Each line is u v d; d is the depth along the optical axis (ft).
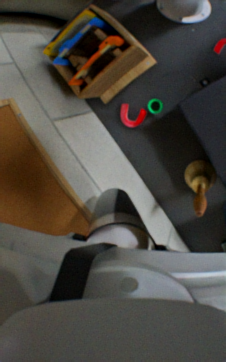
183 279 0.260
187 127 1.240
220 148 0.910
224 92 0.754
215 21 0.728
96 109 1.410
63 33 0.765
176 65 1.035
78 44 0.868
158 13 0.831
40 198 0.738
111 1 0.833
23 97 0.871
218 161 0.949
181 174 1.439
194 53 0.942
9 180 0.637
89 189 1.061
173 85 1.120
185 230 1.697
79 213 0.886
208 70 0.974
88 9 0.695
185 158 1.362
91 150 1.221
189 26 0.830
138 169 1.556
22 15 1.020
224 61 0.893
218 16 0.688
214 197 1.426
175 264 0.306
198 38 0.865
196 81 1.048
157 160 1.455
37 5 0.804
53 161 0.920
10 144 0.690
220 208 1.452
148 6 0.809
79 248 0.210
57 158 0.951
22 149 0.740
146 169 1.530
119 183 1.325
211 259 0.342
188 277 0.269
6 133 0.684
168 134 1.318
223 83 0.732
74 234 0.499
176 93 1.143
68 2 0.996
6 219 0.568
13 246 0.244
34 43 1.102
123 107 1.301
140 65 1.083
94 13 0.772
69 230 0.796
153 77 1.136
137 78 1.176
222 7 0.612
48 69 1.157
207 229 1.602
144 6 0.817
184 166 1.397
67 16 1.410
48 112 1.013
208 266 0.302
